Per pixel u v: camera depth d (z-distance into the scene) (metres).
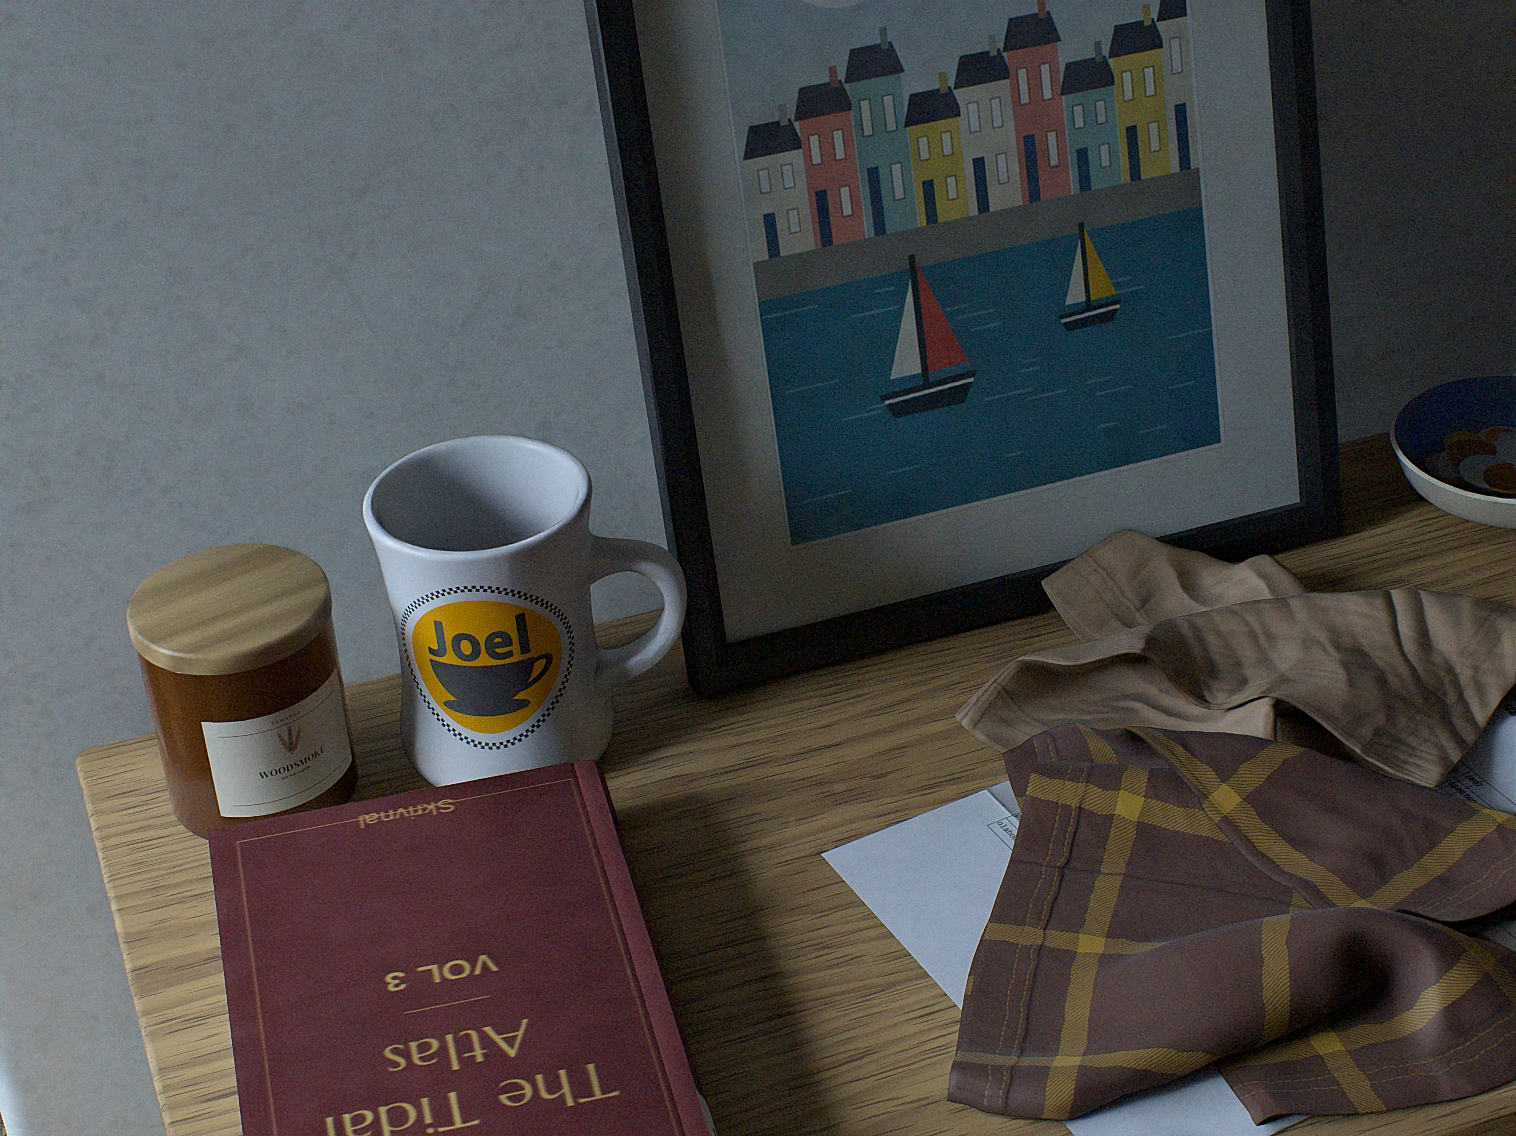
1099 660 1.128
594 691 1.128
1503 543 1.238
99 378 1.120
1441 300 1.330
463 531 1.141
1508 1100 0.958
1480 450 1.267
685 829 1.105
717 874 1.081
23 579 1.154
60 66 1.049
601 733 1.135
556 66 1.117
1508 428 1.290
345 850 1.054
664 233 1.109
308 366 1.148
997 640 1.199
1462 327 1.342
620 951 0.998
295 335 1.139
